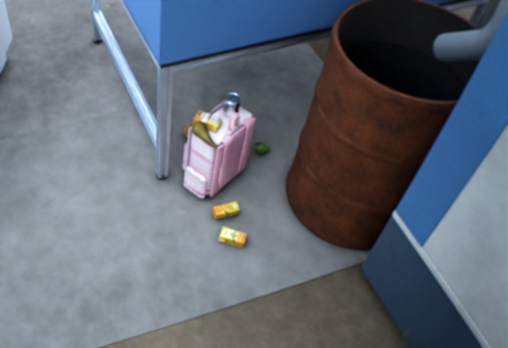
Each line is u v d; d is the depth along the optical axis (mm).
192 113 2878
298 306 2209
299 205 2409
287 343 2117
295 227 2434
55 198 2575
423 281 1911
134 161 2694
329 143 2052
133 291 2274
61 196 2580
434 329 1907
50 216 2514
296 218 2462
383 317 2162
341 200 2156
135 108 2913
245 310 2208
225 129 2328
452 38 1652
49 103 2957
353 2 2098
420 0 2006
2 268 2358
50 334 2171
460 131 1575
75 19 3400
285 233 2417
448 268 1773
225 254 2364
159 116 2302
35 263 2368
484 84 1444
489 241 1567
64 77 3078
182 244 2402
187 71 3076
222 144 2288
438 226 1776
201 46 2039
